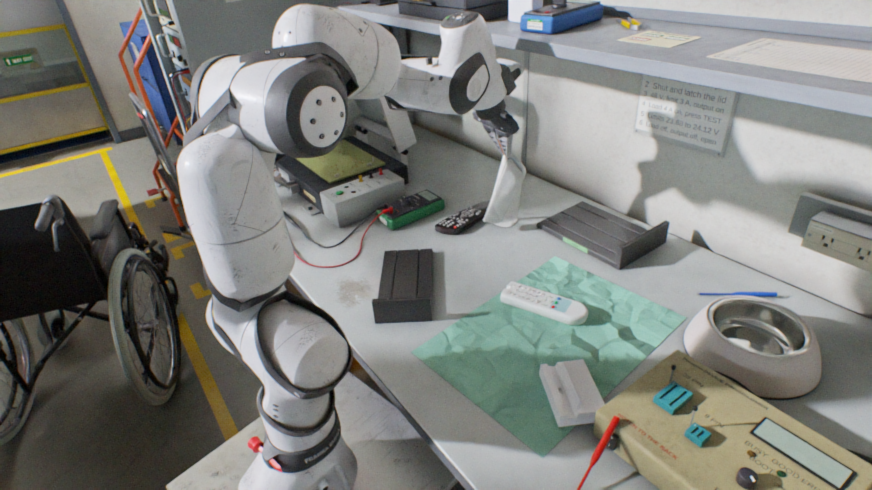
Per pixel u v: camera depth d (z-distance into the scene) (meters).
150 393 1.836
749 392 0.745
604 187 1.338
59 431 1.981
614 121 1.239
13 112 4.378
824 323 0.920
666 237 1.162
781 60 0.715
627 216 1.278
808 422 0.755
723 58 0.745
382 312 0.992
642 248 1.117
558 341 0.929
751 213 1.049
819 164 0.918
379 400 1.055
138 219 3.432
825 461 0.646
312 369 0.654
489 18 1.151
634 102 1.176
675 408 0.717
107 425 1.987
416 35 1.780
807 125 0.912
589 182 1.374
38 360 2.135
